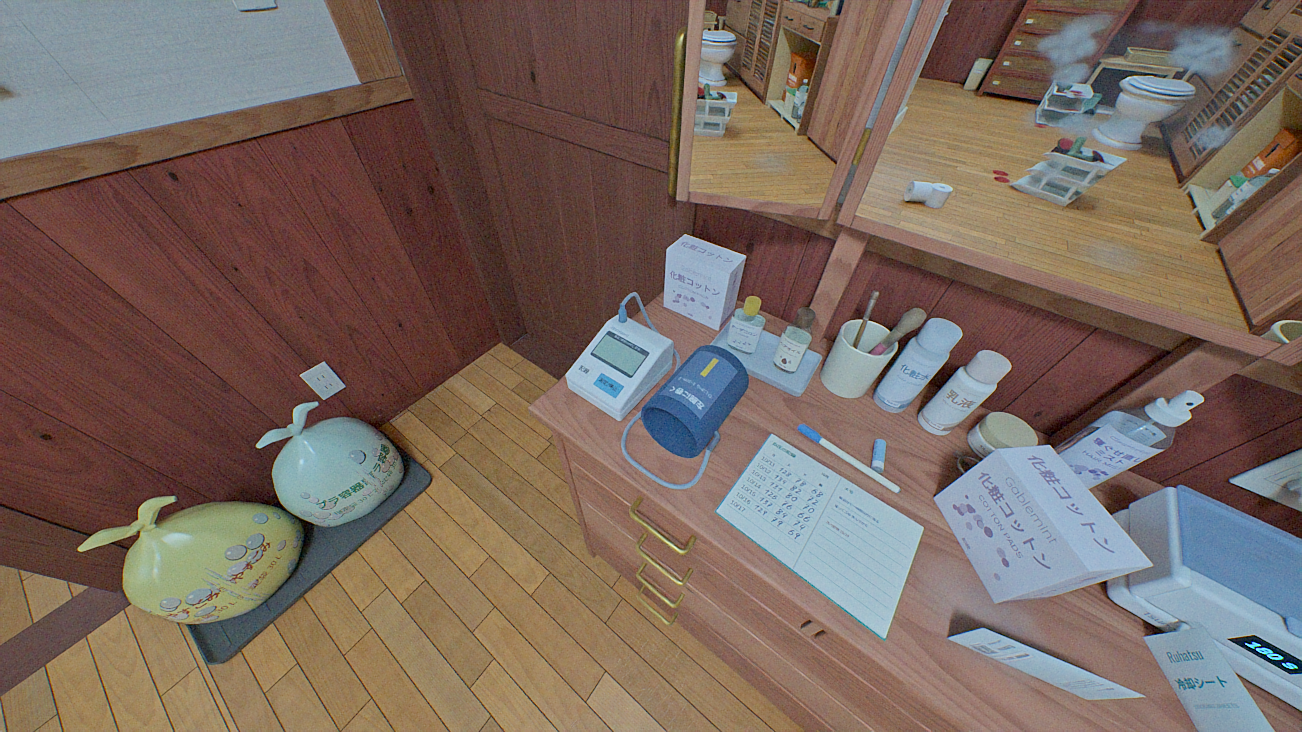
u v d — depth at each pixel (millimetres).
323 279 1109
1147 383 469
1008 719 380
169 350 922
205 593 931
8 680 971
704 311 728
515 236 1390
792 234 664
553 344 1713
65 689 962
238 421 1098
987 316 563
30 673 981
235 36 799
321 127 961
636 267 1115
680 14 663
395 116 1072
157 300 871
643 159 878
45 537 892
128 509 992
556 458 1394
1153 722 380
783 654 647
